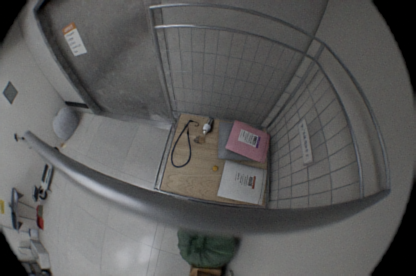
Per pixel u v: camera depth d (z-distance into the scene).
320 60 0.430
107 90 1.480
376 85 0.120
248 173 0.733
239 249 0.953
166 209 0.069
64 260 0.720
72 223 1.144
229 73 0.898
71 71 1.158
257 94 1.000
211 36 0.674
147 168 1.648
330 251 0.179
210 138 0.891
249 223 0.065
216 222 0.066
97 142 1.786
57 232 0.967
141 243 1.204
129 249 1.143
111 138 1.825
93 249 1.032
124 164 1.655
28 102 0.866
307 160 0.446
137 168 1.641
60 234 0.972
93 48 0.876
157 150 1.764
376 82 0.117
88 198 1.382
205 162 0.817
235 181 0.712
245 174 0.729
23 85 0.645
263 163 0.744
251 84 0.931
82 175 0.074
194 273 0.884
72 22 0.536
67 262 0.726
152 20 0.411
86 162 1.624
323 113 0.440
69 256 0.817
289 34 0.506
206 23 0.602
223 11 0.514
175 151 0.845
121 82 1.312
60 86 1.358
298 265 0.282
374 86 0.131
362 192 0.141
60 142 1.748
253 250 0.720
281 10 0.401
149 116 1.874
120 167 1.632
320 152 0.435
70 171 0.073
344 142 0.297
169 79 1.062
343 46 0.240
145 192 0.166
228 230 0.064
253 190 0.688
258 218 0.067
